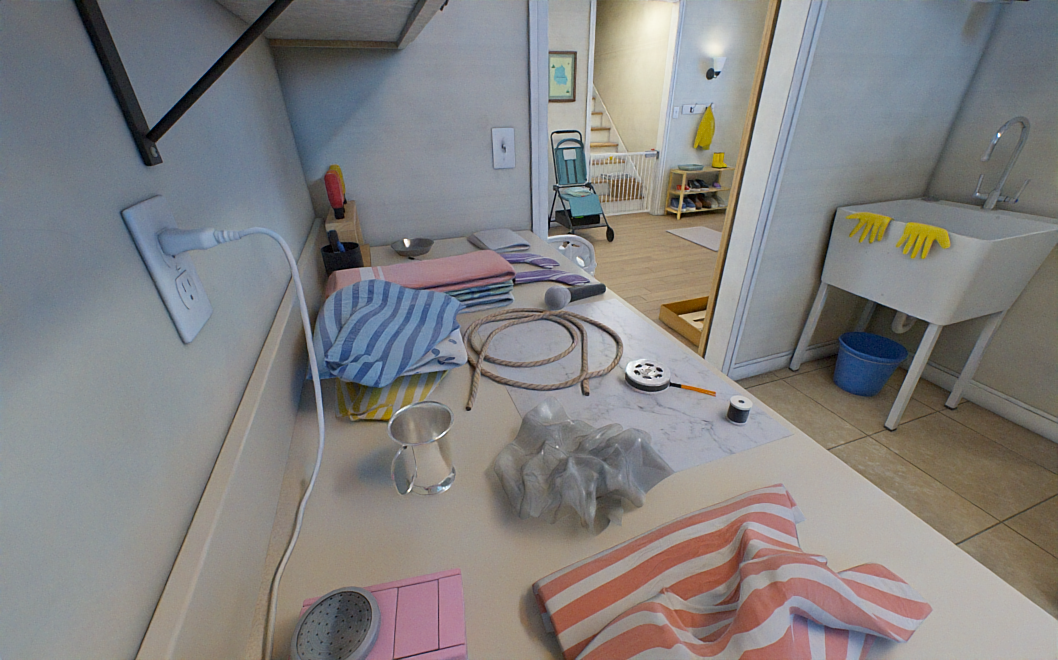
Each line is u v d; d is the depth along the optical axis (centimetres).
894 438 180.3
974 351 184.1
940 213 189.6
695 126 502.0
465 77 117.5
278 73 103.6
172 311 34.7
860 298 226.0
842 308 224.5
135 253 31.7
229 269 49.5
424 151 122.4
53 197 24.7
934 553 39.4
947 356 207.7
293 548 40.6
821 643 29.5
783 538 39.1
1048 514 146.5
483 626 34.5
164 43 43.3
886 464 167.6
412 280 80.3
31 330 21.6
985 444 176.3
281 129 95.1
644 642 27.8
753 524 38.7
